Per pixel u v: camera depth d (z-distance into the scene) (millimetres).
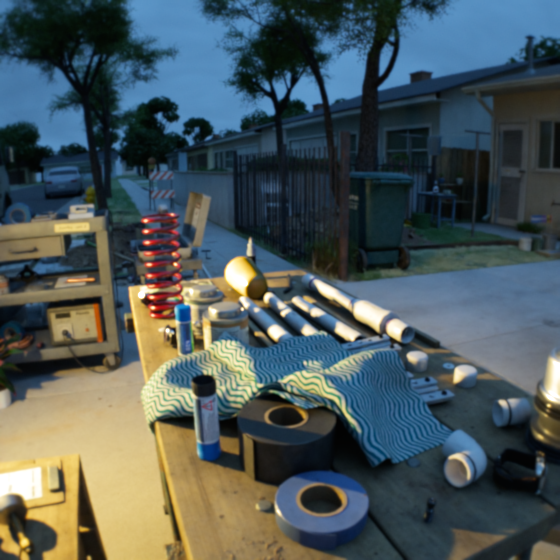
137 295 1097
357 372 533
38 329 2550
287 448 422
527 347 2640
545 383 458
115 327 2306
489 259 5274
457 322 3117
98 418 1916
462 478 426
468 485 420
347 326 805
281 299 1061
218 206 8454
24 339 2306
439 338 2832
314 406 478
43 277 2493
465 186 9203
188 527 374
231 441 510
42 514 739
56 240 2098
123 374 2355
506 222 8479
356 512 369
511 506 383
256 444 431
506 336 2831
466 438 447
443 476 437
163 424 542
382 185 4368
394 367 591
